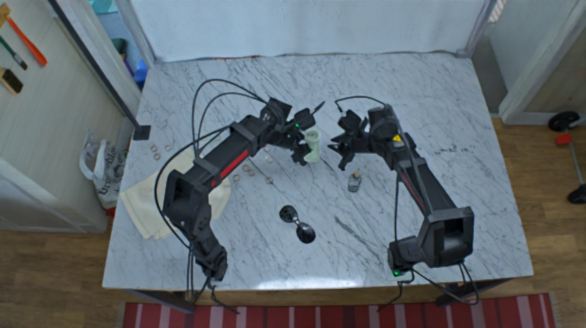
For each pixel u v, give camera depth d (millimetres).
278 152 1244
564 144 2128
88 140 1826
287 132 951
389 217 1120
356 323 1719
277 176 1202
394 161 792
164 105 1362
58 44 1569
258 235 1112
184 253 1095
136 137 1286
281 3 1240
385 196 1153
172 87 1401
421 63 1405
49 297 1827
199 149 760
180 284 1051
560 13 1571
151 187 1197
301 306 1770
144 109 1358
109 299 1819
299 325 1728
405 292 1781
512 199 1126
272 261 1073
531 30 2001
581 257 1796
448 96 1326
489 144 1224
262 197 1170
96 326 1754
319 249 1084
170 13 1258
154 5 1221
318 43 1398
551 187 1999
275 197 1168
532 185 2011
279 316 1751
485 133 1245
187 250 1099
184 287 1047
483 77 2397
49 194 1540
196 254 860
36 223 1884
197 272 1066
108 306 1802
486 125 1261
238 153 774
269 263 1071
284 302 1787
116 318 1773
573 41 1564
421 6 1245
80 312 1789
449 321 1696
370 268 1051
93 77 1877
